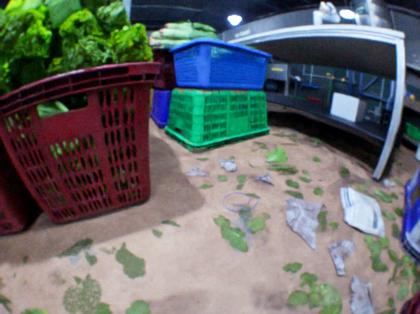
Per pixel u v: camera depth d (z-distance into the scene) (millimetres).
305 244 370
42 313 113
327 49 1047
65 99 444
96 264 301
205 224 460
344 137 1314
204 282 298
